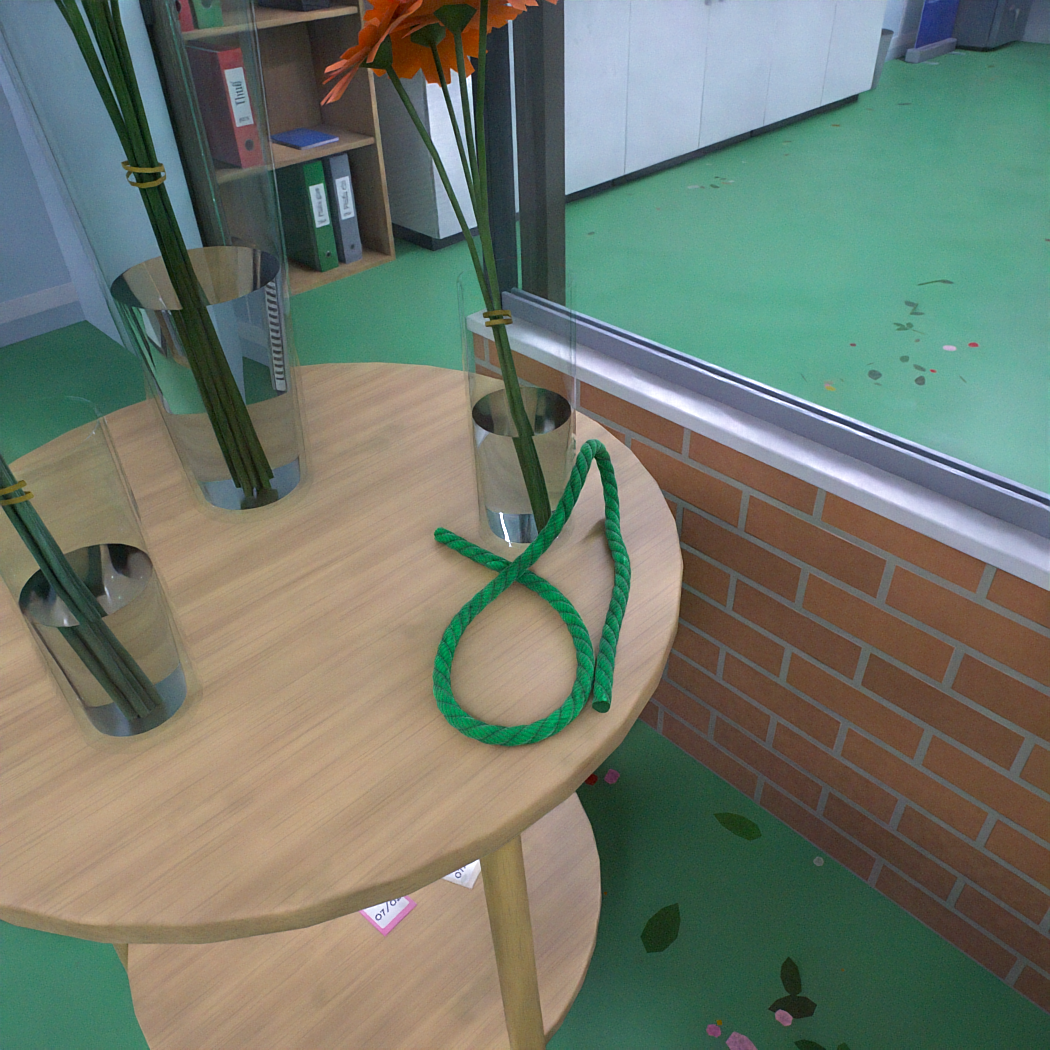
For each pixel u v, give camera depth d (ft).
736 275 9.755
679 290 9.489
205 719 1.771
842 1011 3.647
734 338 8.540
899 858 3.845
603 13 10.667
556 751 1.678
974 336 8.391
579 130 11.212
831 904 4.011
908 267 9.758
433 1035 2.704
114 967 3.901
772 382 7.831
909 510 2.986
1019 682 3.012
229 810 1.600
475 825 1.558
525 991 2.309
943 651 3.186
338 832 1.556
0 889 1.493
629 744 4.760
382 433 2.614
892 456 3.120
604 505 2.292
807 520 3.379
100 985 3.841
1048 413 7.257
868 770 3.743
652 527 2.212
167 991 2.838
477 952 2.901
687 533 3.915
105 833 1.572
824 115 15.069
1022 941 3.532
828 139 13.895
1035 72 17.056
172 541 2.237
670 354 3.763
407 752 1.689
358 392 2.817
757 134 14.195
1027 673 2.974
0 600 2.081
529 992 2.321
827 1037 3.570
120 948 2.990
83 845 1.554
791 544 3.493
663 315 9.008
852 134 14.072
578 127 11.178
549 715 1.708
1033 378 7.720
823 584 3.464
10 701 1.828
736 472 3.538
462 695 1.797
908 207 11.290
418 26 1.732
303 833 1.557
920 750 3.478
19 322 9.004
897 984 3.724
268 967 2.887
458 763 1.664
